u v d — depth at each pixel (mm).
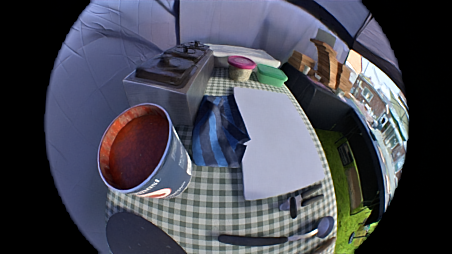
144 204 150
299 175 226
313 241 81
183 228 136
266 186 210
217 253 101
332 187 191
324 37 639
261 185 212
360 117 653
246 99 416
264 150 275
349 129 1123
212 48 674
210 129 278
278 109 399
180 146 165
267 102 420
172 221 142
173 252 81
